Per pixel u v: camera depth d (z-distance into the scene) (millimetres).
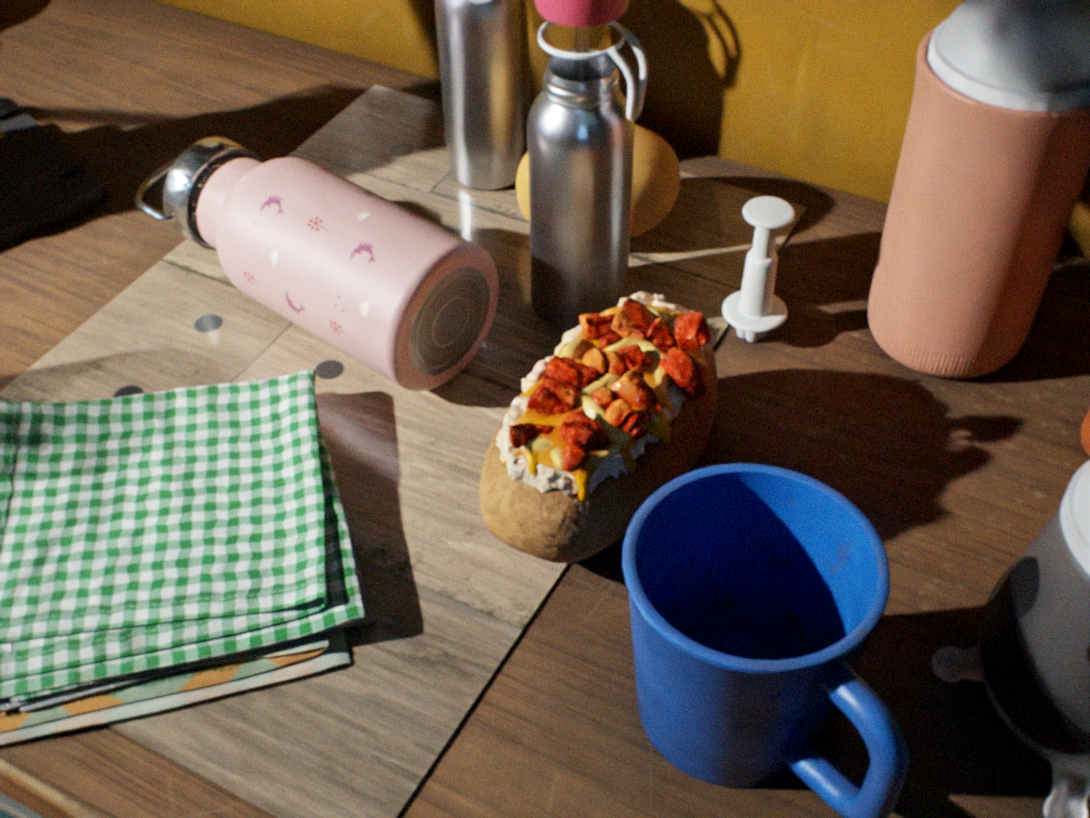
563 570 491
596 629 471
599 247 551
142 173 688
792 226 644
